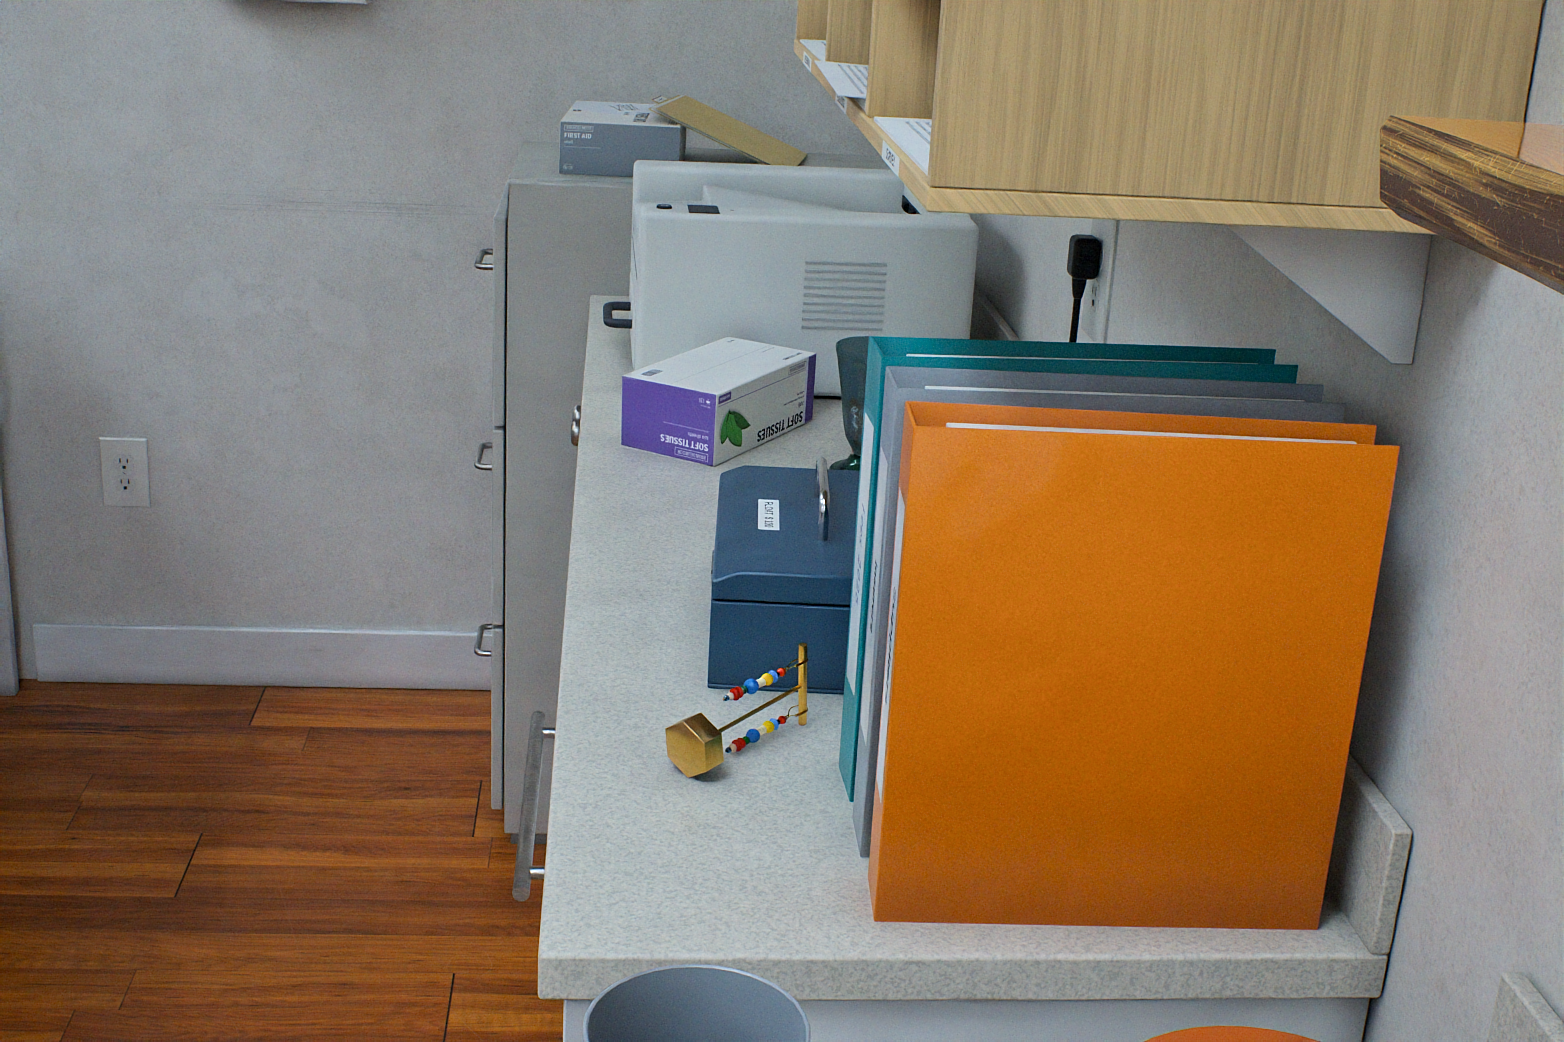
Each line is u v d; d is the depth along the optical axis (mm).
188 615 3383
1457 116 931
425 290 3223
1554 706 895
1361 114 927
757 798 1212
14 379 3216
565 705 1327
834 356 2093
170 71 3069
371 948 2636
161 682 3407
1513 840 932
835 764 1263
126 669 3393
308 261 3191
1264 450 993
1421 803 1040
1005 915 1079
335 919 2702
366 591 3395
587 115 2720
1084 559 1009
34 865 2790
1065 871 1072
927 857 1065
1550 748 898
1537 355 921
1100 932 1079
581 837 1151
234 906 2718
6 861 2795
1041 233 2017
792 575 1339
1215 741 1049
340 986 2544
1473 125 626
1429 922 1025
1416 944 1041
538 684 2846
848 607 1348
